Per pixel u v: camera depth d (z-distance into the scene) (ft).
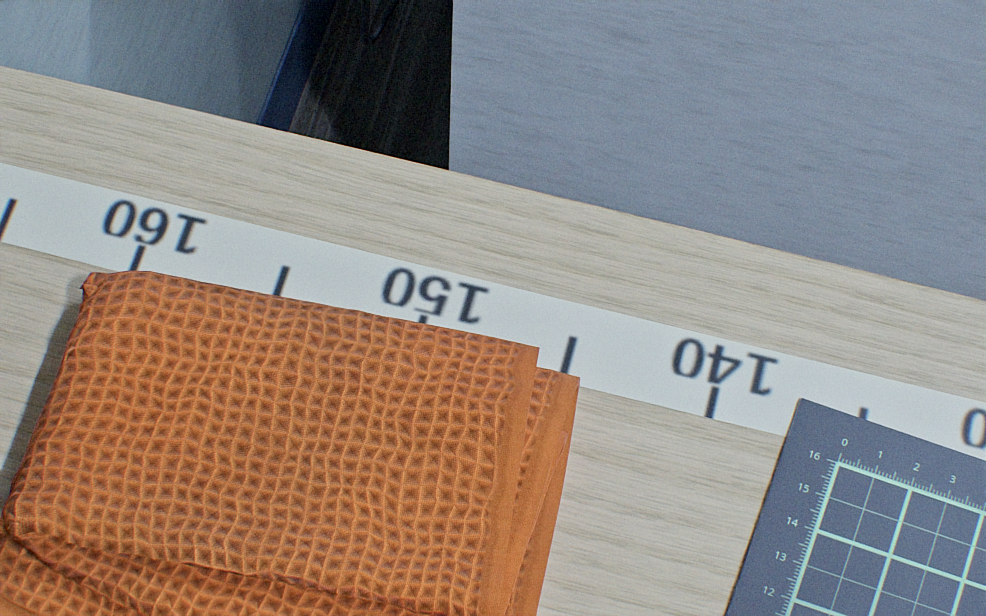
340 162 2.494
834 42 4.322
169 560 2.171
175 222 2.448
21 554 2.209
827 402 2.366
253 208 2.462
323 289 2.414
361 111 6.120
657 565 2.271
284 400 2.264
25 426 2.324
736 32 4.380
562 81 4.692
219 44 5.114
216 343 2.290
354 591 2.158
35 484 2.189
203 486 2.215
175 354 2.281
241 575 2.190
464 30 4.621
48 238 2.434
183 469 2.223
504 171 5.071
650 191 4.983
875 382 2.380
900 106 4.448
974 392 2.379
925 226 4.808
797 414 2.350
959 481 2.317
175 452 2.232
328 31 6.247
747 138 4.696
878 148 4.598
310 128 6.088
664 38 4.462
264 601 2.177
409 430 2.249
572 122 4.820
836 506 2.300
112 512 2.186
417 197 2.475
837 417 2.350
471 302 2.412
